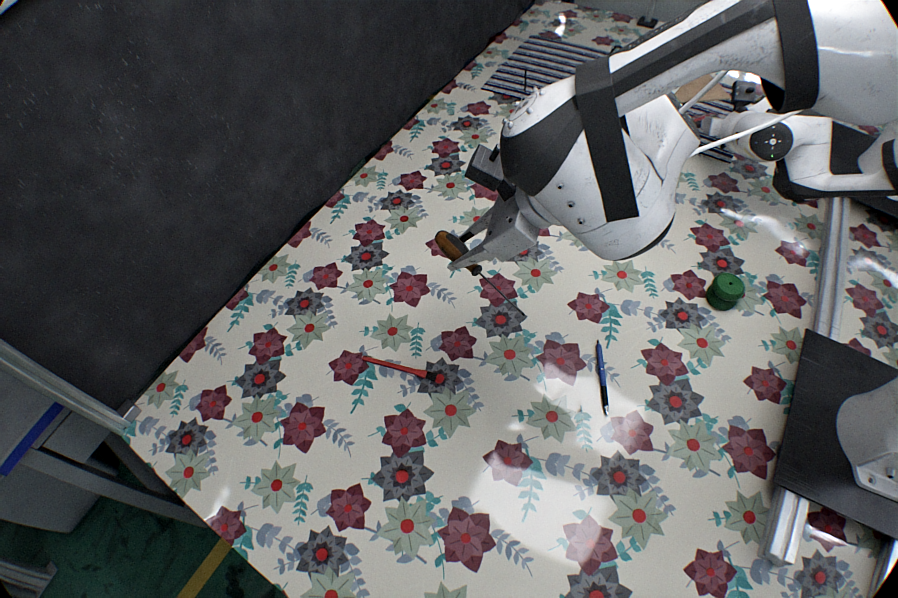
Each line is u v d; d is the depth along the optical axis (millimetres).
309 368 834
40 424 736
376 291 920
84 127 578
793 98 275
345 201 1083
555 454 704
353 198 1087
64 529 1328
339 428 763
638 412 728
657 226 388
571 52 1373
